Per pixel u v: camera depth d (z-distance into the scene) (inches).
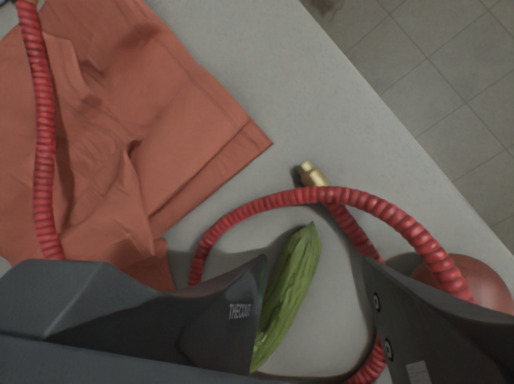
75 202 11.32
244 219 9.23
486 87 35.04
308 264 8.03
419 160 7.87
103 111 10.34
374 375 8.58
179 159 8.27
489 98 35.11
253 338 4.42
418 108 37.58
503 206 36.30
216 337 2.86
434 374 2.39
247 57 8.90
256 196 9.49
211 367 2.73
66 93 9.38
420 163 7.87
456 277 5.68
